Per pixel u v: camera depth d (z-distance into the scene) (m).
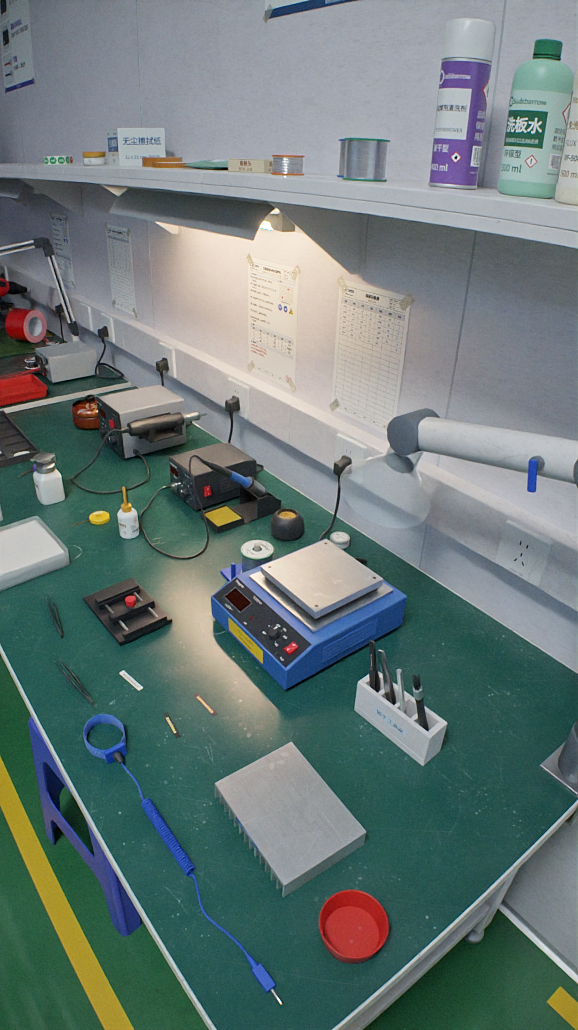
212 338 1.639
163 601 1.122
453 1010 1.175
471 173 0.764
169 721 0.889
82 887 1.379
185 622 1.075
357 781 0.815
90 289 2.222
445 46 0.700
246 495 1.420
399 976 0.610
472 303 0.969
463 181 0.766
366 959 0.614
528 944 1.290
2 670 1.959
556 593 0.963
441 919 0.659
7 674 1.945
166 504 1.420
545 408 0.924
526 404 0.948
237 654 1.012
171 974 1.226
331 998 0.587
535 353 0.908
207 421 1.805
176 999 1.183
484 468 1.052
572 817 0.813
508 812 0.777
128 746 0.850
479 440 0.778
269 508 1.383
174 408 1.622
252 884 0.691
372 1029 1.145
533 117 0.655
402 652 1.028
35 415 1.850
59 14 1.786
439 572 1.219
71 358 2.081
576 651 1.012
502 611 1.118
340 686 0.959
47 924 1.298
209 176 1.005
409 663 1.006
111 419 1.573
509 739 0.879
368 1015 1.026
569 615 1.002
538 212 0.587
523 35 0.754
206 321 1.637
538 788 0.808
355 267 1.131
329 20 0.996
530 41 0.750
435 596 1.159
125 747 0.830
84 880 1.394
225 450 1.455
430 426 0.842
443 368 1.056
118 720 0.865
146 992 1.192
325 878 0.700
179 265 1.660
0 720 1.787
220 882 0.691
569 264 0.822
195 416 1.611
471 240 0.933
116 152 1.417
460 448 0.802
